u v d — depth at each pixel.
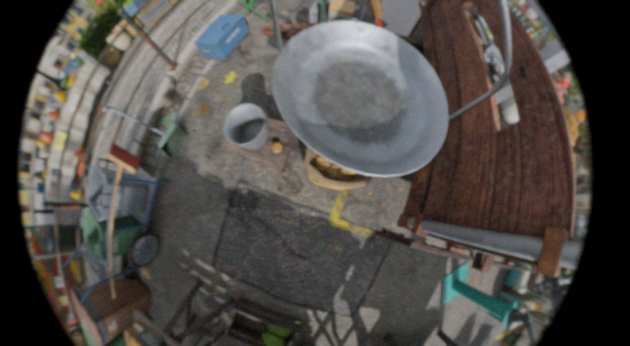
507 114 0.451
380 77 0.298
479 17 0.455
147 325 0.422
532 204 0.106
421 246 0.487
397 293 1.154
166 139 1.317
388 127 0.284
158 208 1.279
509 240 0.111
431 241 1.206
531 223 0.099
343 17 0.943
